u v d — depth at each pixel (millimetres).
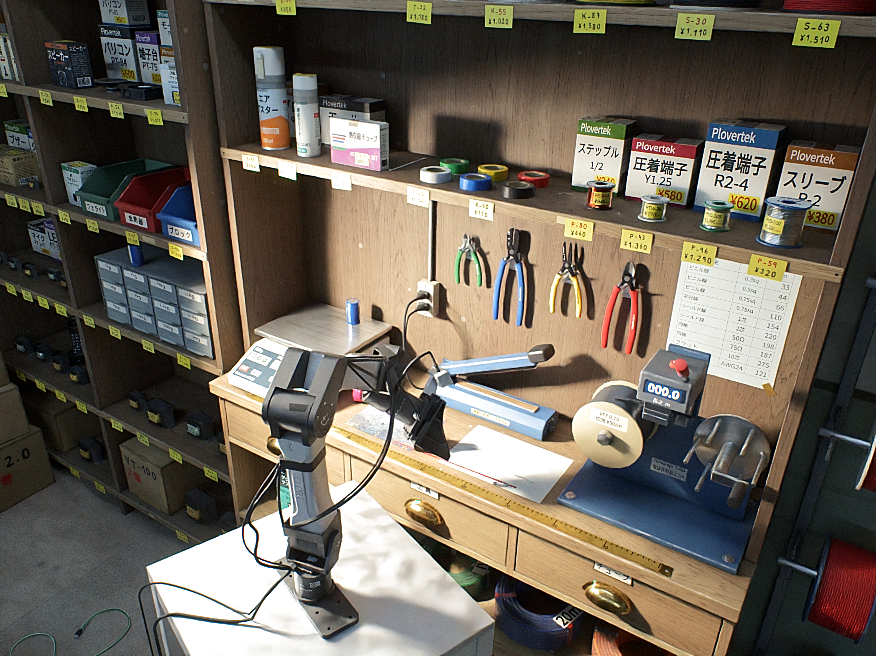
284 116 1556
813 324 1038
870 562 1209
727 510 1328
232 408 1774
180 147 2022
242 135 1610
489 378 1713
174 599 1203
